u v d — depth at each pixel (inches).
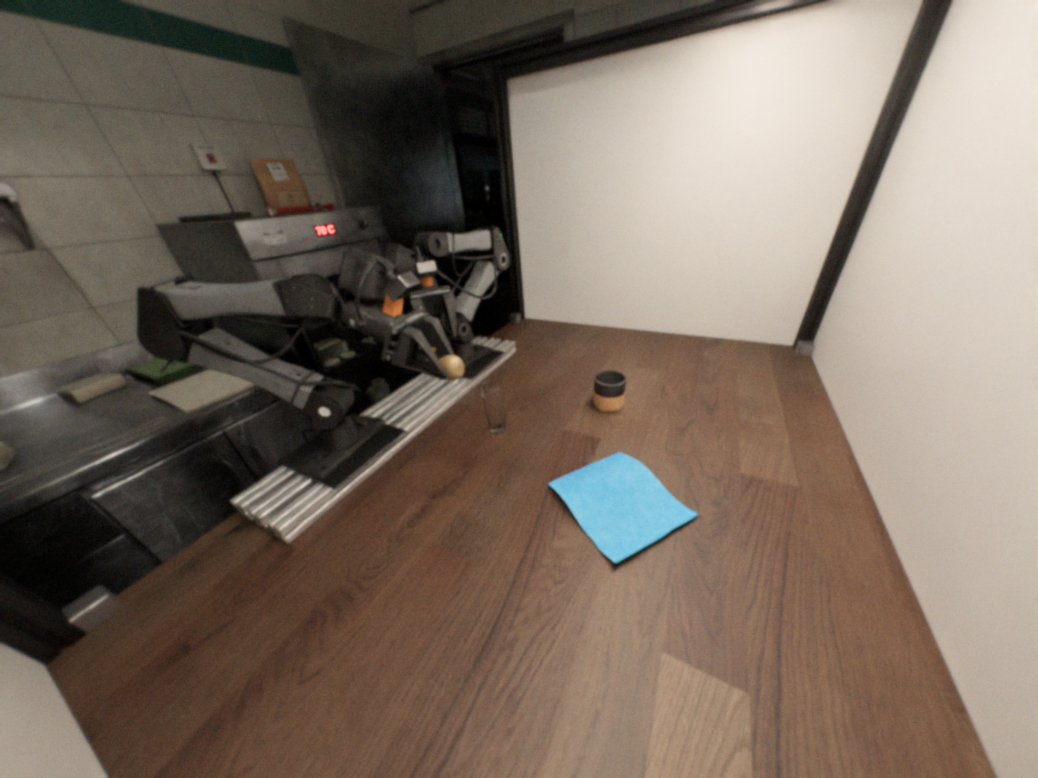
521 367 43.51
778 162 35.83
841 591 18.33
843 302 34.62
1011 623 13.14
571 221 48.17
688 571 19.78
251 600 20.15
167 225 49.39
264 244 44.55
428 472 28.29
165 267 53.67
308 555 22.44
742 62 33.54
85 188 45.81
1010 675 12.84
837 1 29.42
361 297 22.26
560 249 50.87
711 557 20.40
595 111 40.72
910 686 14.91
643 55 36.47
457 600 19.29
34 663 17.44
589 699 15.23
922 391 20.52
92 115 45.28
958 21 24.98
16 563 30.02
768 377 37.28
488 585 19.89
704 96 35.90
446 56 82.83
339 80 66.99
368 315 22.36
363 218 56.00
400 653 17.27
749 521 22.29
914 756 13.20
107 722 15.82
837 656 15.96
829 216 36.11
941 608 16.27
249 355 24.18
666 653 16.48
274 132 62.86
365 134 73.56
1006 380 15.33
